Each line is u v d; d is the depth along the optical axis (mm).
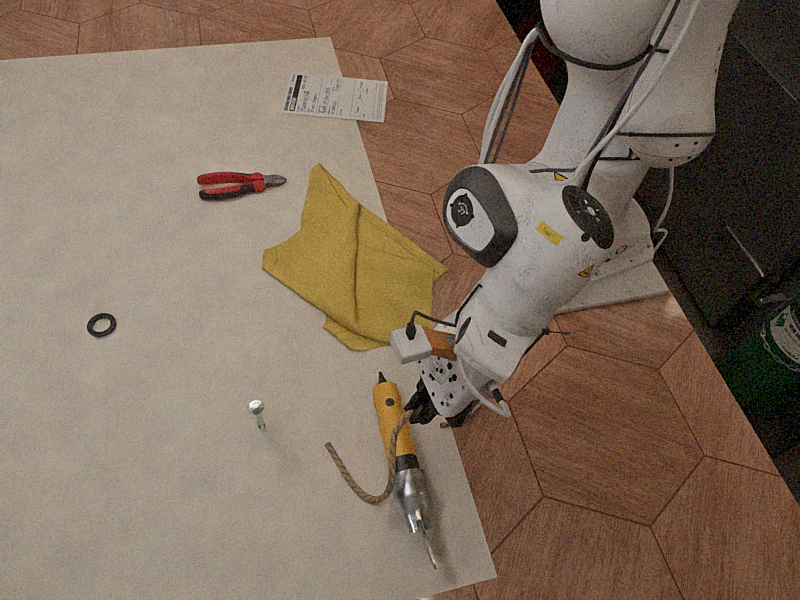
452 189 612
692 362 959
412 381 896
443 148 1199
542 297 573
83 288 938
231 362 887
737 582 772
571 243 537
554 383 916
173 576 718
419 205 1104
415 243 1051
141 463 792
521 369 925
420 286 988
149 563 724
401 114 1248
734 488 844
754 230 1762
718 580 771
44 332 889
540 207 556
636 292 1014
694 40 667
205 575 722
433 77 1330
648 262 1055
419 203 1107
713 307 1983
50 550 723
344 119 1222
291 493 787
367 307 952
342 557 747
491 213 574
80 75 1229
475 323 598
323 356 907
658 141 715
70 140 1120
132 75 1244
